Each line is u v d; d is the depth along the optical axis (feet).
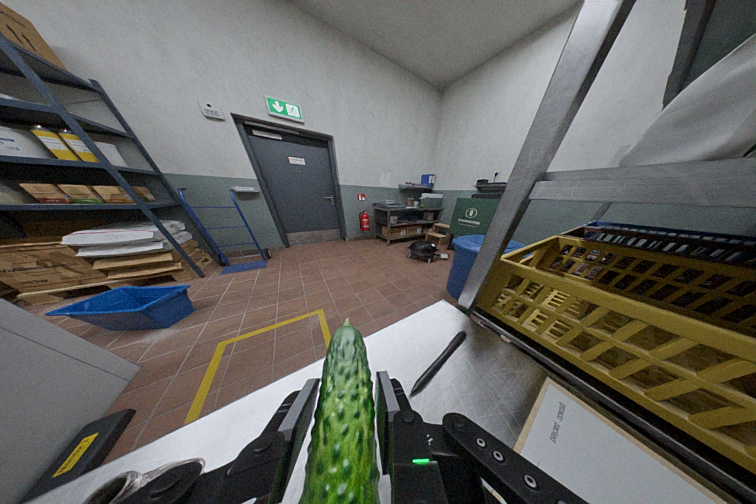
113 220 4.896
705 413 0.522
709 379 0.494
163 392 2.340
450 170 9.124
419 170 10.001
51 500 0.382
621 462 0.464
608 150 4.652
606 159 4.721
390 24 5.175
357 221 9.420
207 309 3.954
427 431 0.190
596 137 4.763
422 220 10.347
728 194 0.354
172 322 3.454
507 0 4.426
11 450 1.479
